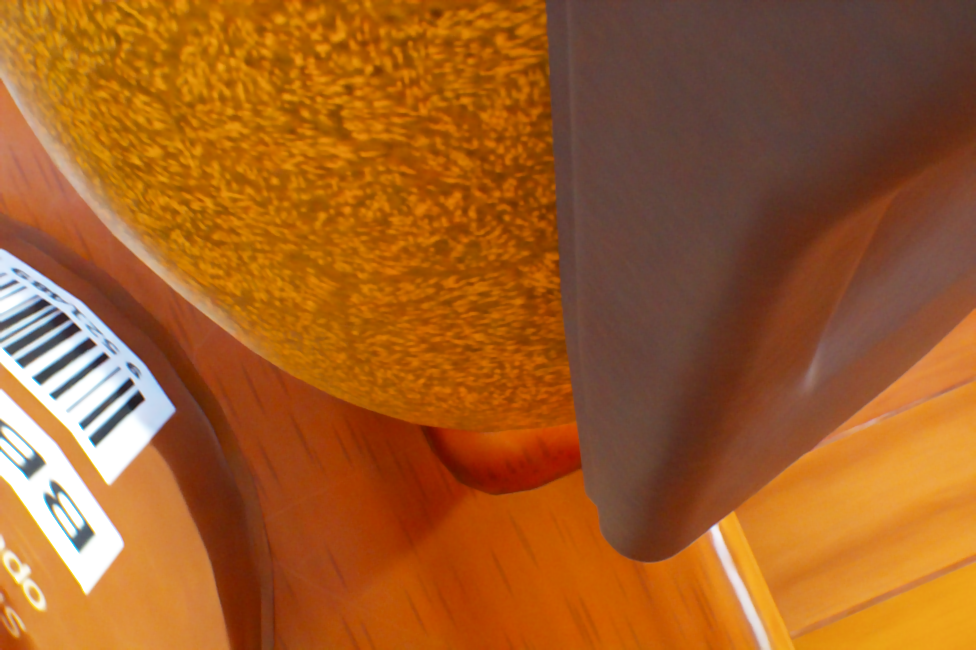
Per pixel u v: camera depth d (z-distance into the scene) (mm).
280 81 51
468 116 51
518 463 150
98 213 66
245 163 54
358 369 65
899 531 282
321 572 183
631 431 50
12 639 107
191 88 52
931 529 276
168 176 56
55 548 121
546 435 149
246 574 171
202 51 51
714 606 182
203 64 51
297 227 56
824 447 343
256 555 179
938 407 335
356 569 183
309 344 63
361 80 50
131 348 168
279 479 182
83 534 128
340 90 50
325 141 52
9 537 115
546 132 52
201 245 59
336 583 183
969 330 377
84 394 147
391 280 58
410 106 51
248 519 178
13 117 178
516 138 52
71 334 157
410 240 56
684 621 182
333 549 183
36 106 59
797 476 333
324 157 53
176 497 154
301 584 183
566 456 150
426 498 181
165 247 61
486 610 183
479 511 181
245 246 58
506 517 181
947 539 269
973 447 304
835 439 346
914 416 336
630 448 51
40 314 155
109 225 67
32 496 123
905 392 354
